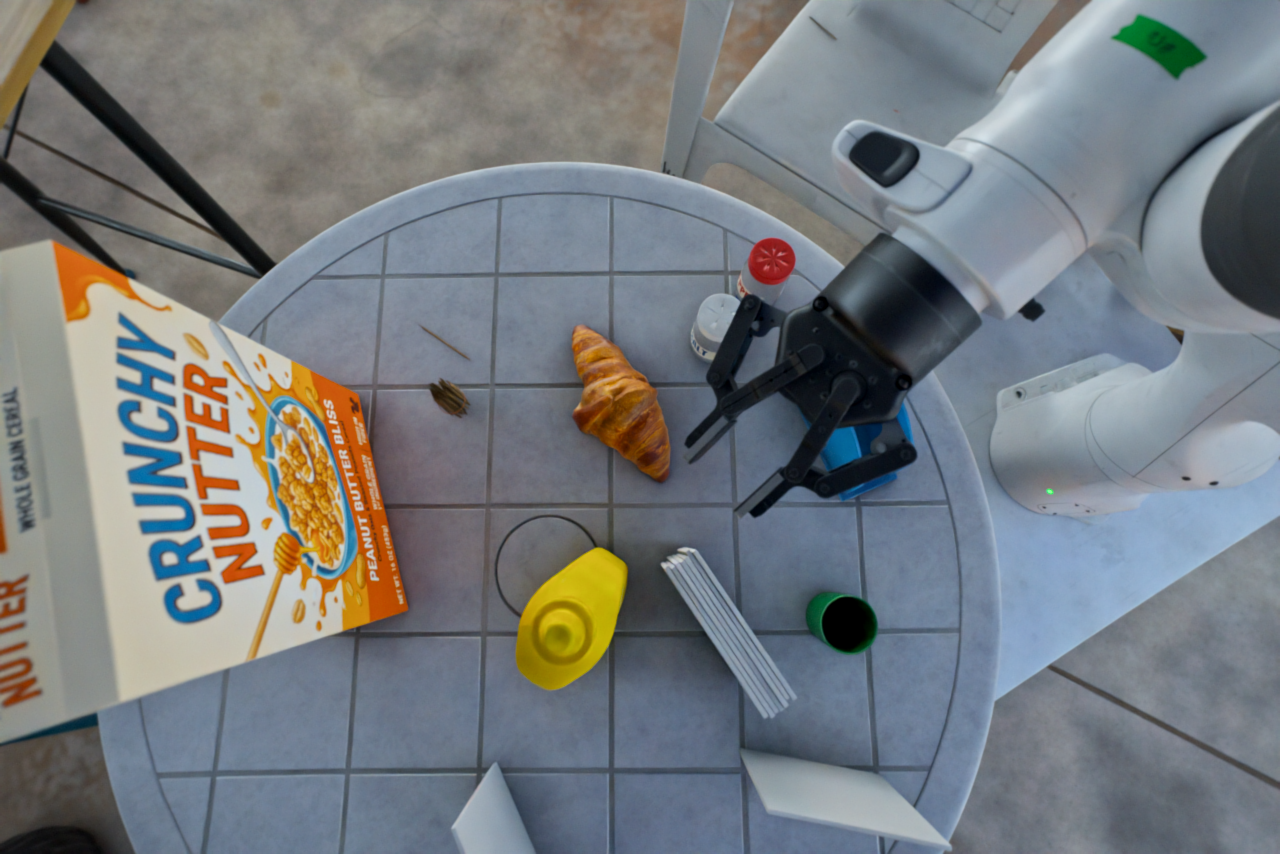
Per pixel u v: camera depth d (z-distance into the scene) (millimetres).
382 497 558
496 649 534
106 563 252
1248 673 1199
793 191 968
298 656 533
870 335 321
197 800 513
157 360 318
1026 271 299
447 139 1413
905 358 322
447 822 509
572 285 594
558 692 528
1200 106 270
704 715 524
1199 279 264
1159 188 293
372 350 583
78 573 250
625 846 506
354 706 527
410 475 562
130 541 267
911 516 553
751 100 950
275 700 527
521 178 615
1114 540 730
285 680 530
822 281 594
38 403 263
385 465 563
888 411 344
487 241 603
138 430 291
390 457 565
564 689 528
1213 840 1148
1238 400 448
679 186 613
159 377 315
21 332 268
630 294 592
